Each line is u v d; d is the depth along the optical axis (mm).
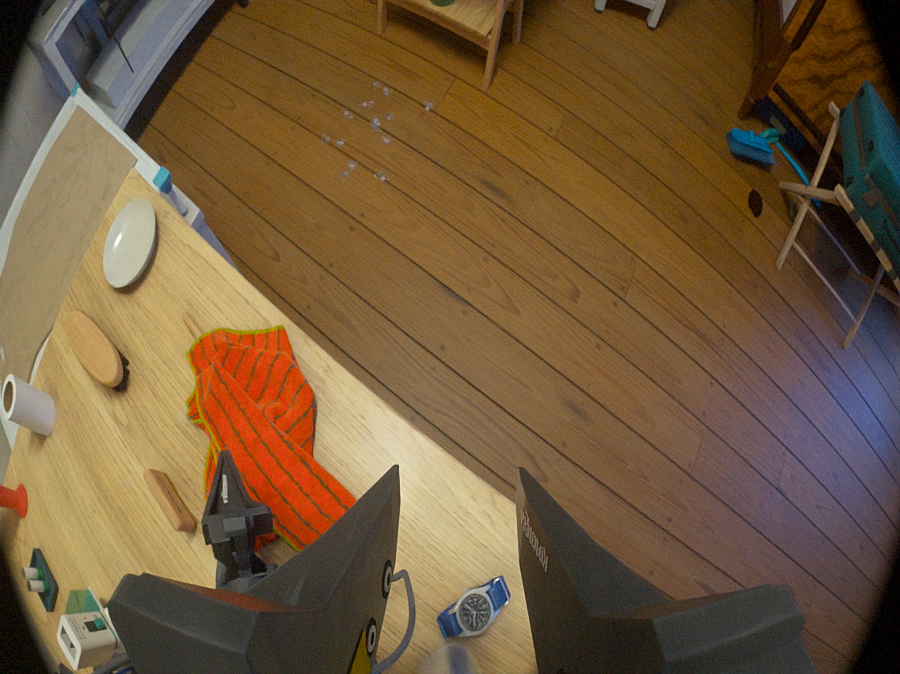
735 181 1527
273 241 1376
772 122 1616
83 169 752
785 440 1254
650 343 1331
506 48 1624
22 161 1223
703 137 1572
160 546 433
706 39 1761
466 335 1317
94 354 450
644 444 1248
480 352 1305
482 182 1452
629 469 1228
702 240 1440
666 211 1461
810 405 1290
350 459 477
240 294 521
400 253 1377
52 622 374
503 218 1420
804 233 1494
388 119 1508
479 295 1350
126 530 433
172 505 413
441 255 1379
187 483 457
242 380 479
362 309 1327
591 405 1275
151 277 523
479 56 1605
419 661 422
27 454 438
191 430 474
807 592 1099
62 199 731
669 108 1597
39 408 422
